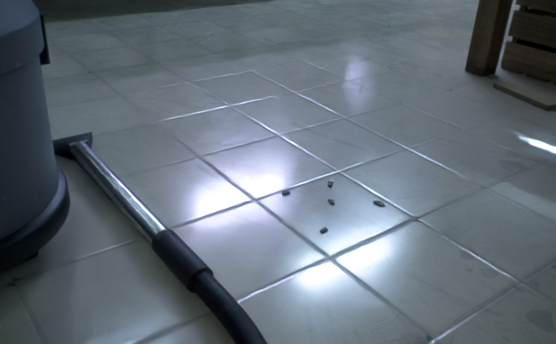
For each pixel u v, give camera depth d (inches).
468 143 49.23
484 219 38.11
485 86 63.57
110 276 30.72
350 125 51.38
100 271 31.05
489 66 66.47
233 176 41.57
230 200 38.51
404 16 94.36
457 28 88.59
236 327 26.21
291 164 43.80
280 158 44.63
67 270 30.98
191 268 29.33
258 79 61.43
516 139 50.59
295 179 41.68
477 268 33.18
